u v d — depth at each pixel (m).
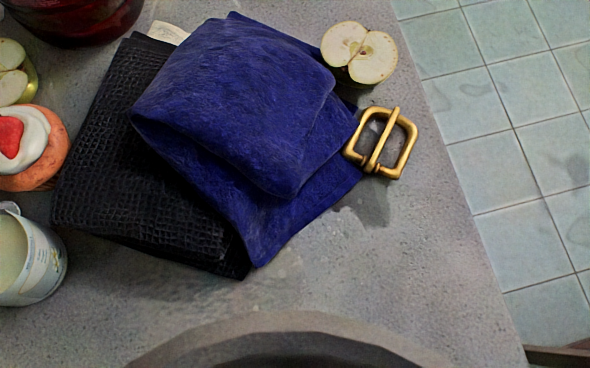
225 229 0.377
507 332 0.393
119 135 0.380
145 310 0.394
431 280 0.404
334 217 0.419
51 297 0.396
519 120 1.283
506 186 1.227
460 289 0.403
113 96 0.392
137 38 0.422
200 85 0.359
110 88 0.394
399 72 0.463
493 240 1.185
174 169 0.372
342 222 0.418
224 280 0.402
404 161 0.424
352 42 0.431
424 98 0.456
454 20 1.374
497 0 1.396
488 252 1.176
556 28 1.371
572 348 0.950
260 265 0.387
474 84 1.313
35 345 0.384
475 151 1.255
